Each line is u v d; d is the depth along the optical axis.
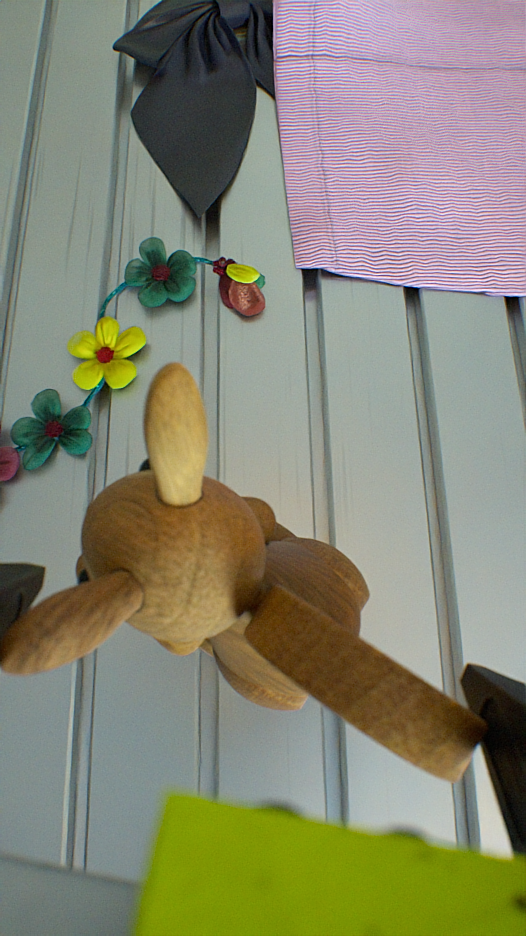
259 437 0.312
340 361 0.325
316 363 0.338
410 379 0.322
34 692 0.274
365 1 0.380
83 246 0.346
